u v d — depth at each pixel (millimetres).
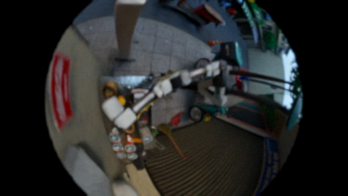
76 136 111
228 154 1122
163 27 1225
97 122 377
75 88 145
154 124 1721
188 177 767
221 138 1699
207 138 1766
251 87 9770
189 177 765
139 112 325
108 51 857
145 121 750
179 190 547
